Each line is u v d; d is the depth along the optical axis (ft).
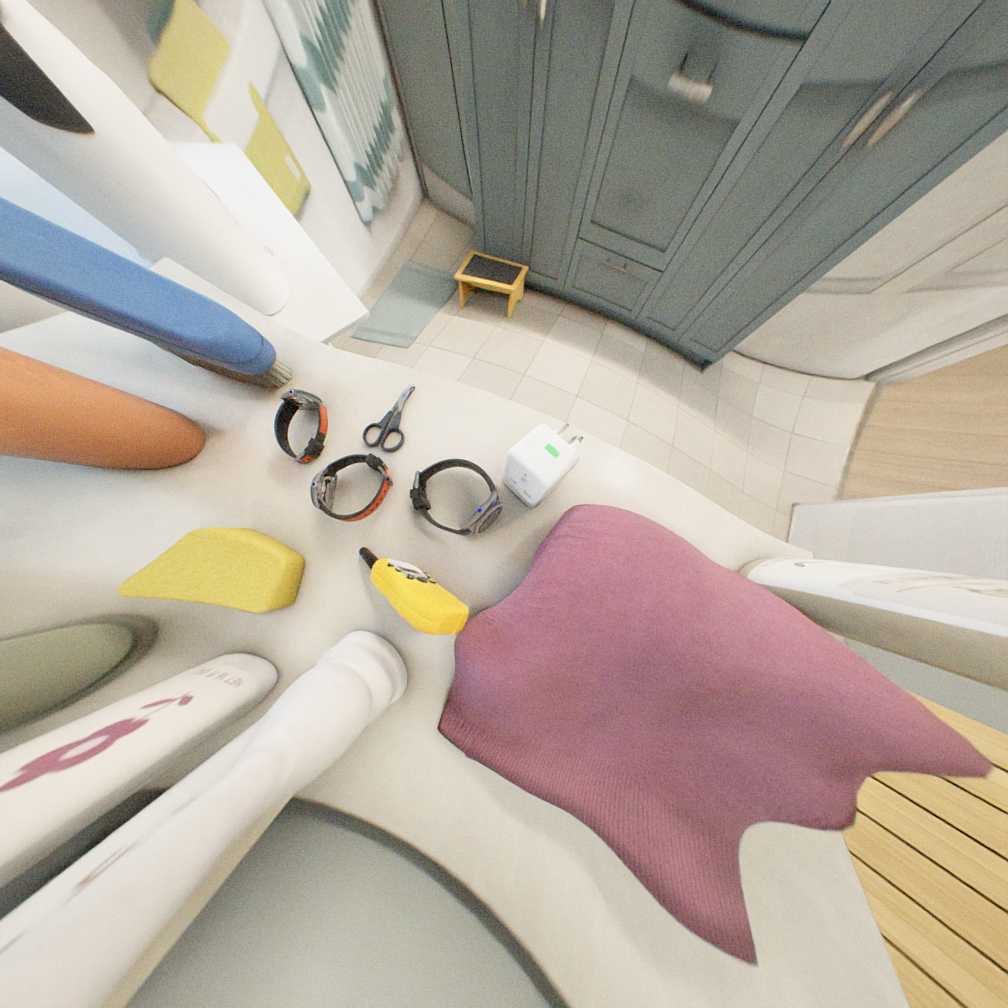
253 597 0.633
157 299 0.707
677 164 2.642
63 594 0.724
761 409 4.361
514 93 2.760
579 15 2.486
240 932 0.588
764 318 3.265
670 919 0.681
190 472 0.795
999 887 1.196
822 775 0.575
